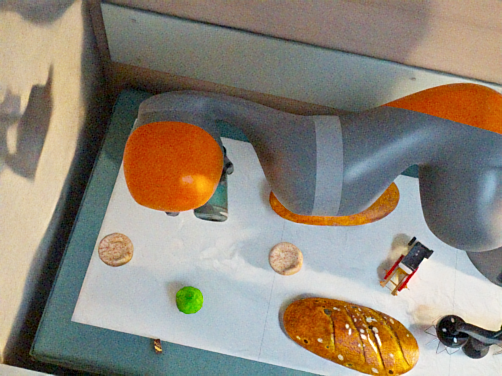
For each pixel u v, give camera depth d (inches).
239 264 55.28
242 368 51.69
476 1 45.30
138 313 52.90
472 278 56.31
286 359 52.23
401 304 54.86
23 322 54.83
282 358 52.24
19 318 53.58
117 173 58.00
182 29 53.79
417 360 52.14
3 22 39.09
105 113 66.79
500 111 32.70
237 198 57.83
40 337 51.58
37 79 46.39
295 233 56.84
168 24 53.56
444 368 52.87
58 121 52.81
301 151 32.03
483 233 32.82
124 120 60.31
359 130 32.58
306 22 50.72
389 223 57.91
